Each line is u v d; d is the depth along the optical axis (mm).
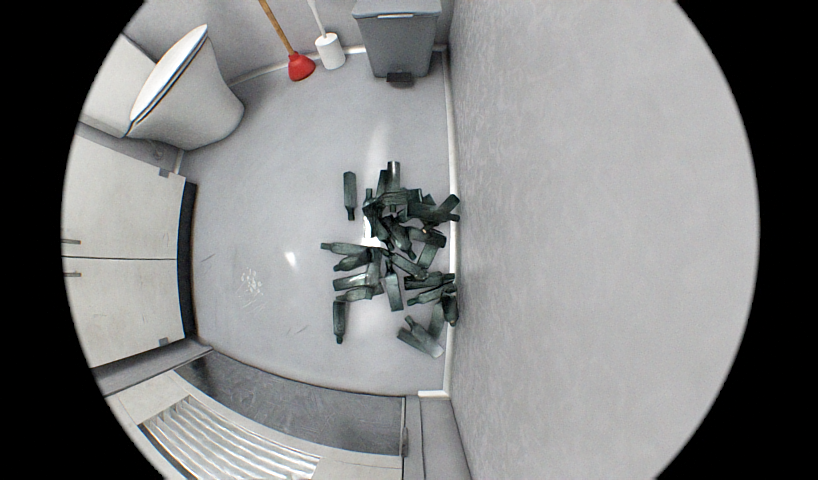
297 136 648
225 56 506
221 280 596
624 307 82
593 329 107
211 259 603
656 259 62
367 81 670
